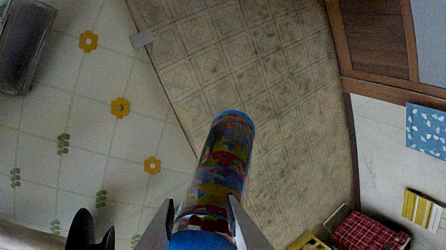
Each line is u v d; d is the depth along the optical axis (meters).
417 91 1.138
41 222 0.305
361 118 1.576
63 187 0.314
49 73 0.270
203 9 1.035
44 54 0.259
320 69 1.453
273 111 1.363
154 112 0.356
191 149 0.401
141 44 0.320
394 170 1.523
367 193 1.879
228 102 1.220
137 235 0.392
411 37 1.016
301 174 1.608
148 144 0.364
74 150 0.312
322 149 1.645
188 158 0.402
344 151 1.779
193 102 1.135
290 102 1.404
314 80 1.451
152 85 0.345
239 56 1.182
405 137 1.330
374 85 1.355
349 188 1.958
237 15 1.117
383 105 1.369
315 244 1.694
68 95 0.290
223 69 1.161
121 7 0.293
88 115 0.311
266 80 1.290
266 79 1.288
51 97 0.279
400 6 0.982
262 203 1.509
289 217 1.672
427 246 1.495
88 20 0.277
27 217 0.291
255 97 1.285
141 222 0.390
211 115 1.195
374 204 1.862
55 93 0.280
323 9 1.350
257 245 0.107
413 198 1.401
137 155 0.360
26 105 0.263
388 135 1.441
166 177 0.392
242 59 1.193
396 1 0.985
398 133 1.364
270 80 1.302
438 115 1.017
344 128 1.708
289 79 1.359
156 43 0.984
